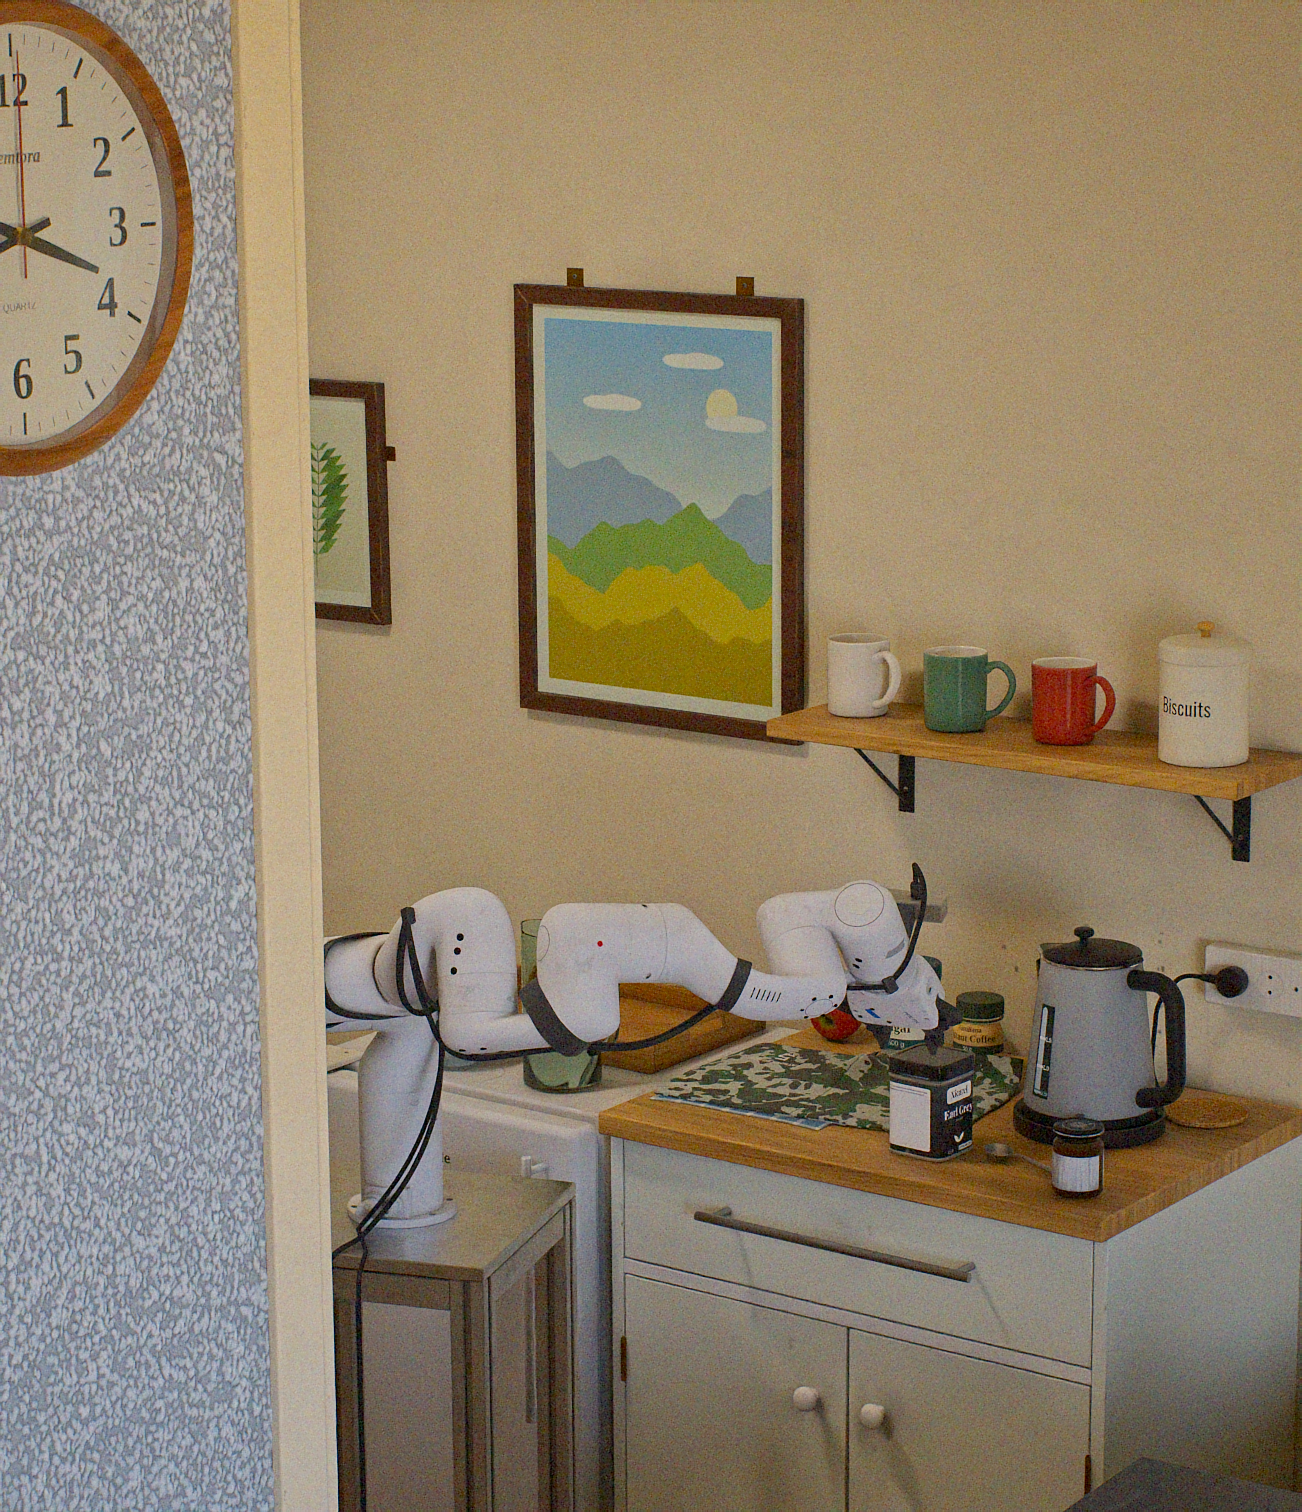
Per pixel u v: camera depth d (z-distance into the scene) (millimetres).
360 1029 4305
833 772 4959
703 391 4971
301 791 2714
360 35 5226
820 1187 4457
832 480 4883
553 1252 4472
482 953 4011
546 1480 4527
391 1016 4197
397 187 5232
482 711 5300
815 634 4939
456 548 5278
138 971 2615
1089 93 4565
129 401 2486
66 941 2553
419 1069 4306
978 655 4666
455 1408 4232
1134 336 4584
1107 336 4606
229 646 2650
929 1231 4373
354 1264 4236
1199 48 4467
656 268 4993
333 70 5265
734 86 4870
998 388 4711
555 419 5126
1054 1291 4283
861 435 4844
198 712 2633
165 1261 2669
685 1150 4544
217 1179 2704
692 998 5092
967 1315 4361
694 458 4998
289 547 2673
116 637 2559
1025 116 4623
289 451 2662
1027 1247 4295
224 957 2683
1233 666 4447
